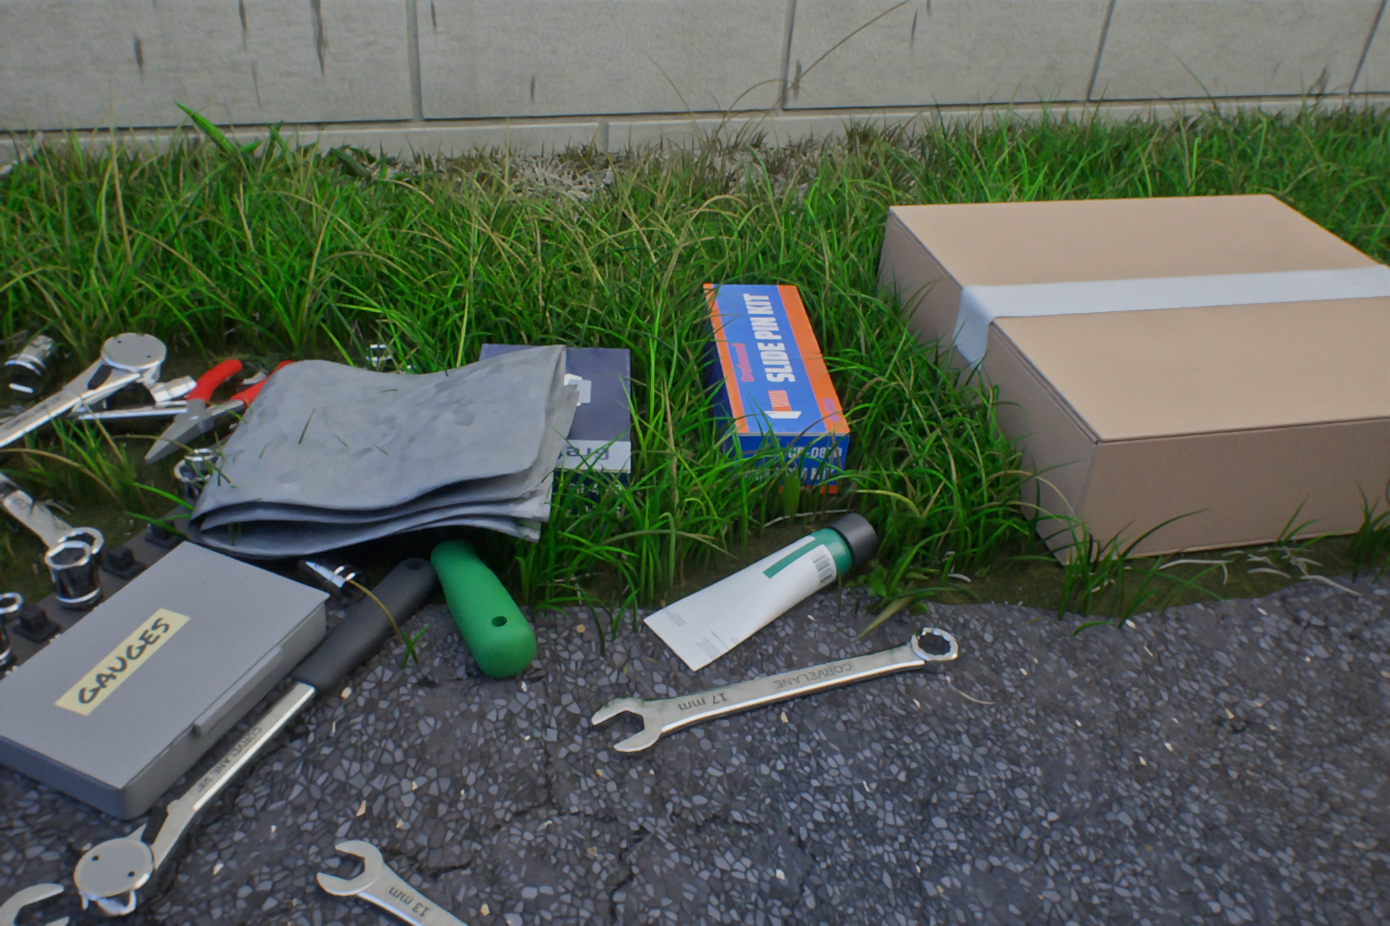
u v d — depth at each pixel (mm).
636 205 1130
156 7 1114
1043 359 785
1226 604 749
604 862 557
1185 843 590
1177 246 958
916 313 949
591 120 1304
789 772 609
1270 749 647
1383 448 775
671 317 878
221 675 595
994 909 551
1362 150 1395
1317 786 627
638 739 610
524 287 896
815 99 1362
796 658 679
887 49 1353
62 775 552
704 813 584
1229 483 759
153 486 766
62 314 885
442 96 1237
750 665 671
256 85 1178
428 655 659
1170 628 724
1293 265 943
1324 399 767
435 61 1215
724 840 572
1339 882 578
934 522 728
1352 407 761
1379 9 1527
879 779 610
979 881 563
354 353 928
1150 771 628
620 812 581
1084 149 1312
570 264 957
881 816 590
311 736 606
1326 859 588
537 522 682
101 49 1120
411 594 675
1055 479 765
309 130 1222
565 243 993
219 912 521
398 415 724
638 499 721
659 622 691
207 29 1137
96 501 749
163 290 928
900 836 581
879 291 1018
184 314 871
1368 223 1061
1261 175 1218
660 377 841
